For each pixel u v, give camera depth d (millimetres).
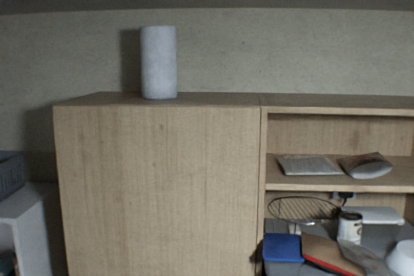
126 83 1485
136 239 1192
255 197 1128
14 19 1468
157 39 1187
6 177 1397
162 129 1109
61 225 1564
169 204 1157
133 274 1221
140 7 1359
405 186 1103
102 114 1115
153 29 1181
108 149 1136
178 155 1121
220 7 1376
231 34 1411
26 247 1296
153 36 1185
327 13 1365
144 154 1130
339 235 1218
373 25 1359
